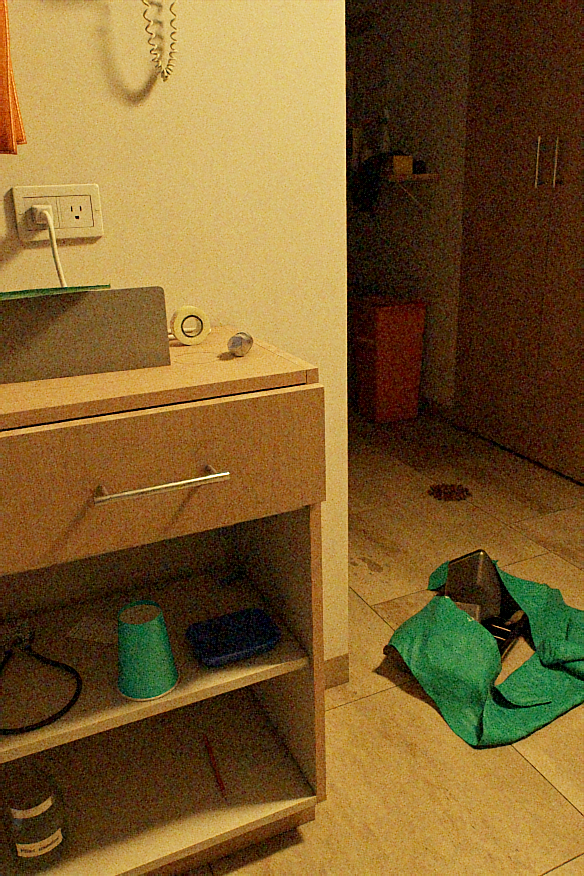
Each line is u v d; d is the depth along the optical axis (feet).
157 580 4.206
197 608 3.950
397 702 4.926
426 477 8.530
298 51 3.669
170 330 3.738
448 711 4.767
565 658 5.111
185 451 2.820
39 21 3.154
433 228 9.854
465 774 4.317
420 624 5.289
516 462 8.889
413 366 10.263
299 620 3.581
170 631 3.756
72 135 3.347
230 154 3.681
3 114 2.966
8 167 3.276
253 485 2.995
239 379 2.893
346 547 4.768
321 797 3.819
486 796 4.159
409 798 4.163
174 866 3.703
